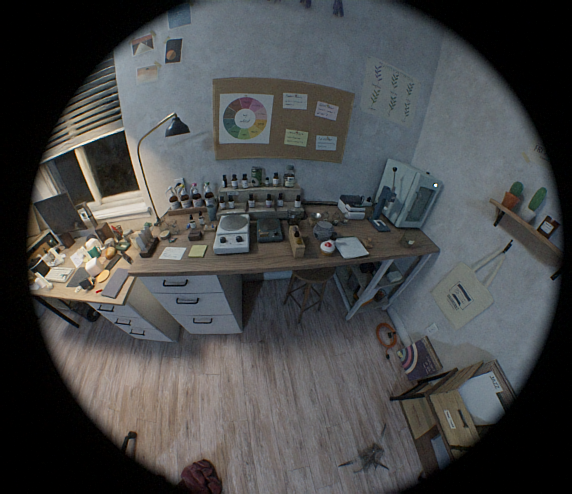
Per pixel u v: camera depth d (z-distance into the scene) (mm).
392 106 789
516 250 415
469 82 410
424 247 918
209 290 751
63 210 498
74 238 763
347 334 1329
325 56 561
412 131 922
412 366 978
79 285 521
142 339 980
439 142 796
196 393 803
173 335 1025
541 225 252
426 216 1054
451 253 852
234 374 981
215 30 367
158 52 351
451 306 800
